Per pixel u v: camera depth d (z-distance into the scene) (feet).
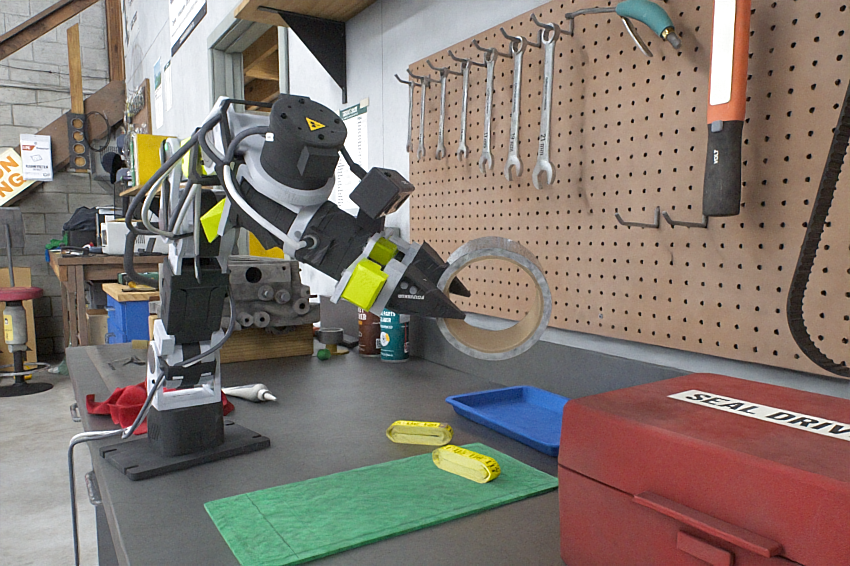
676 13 2.764
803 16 2.318
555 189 3.466
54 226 20.309
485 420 3.056
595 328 3.279
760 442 1.416
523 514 2.137
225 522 2.049
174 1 11.799
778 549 1.255
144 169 12.038
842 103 2.225
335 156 1.492
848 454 1.339
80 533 8.263
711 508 1.393
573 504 1.742
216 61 9.727
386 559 1.841
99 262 11.570
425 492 2.287
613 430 1.615
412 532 2.008
